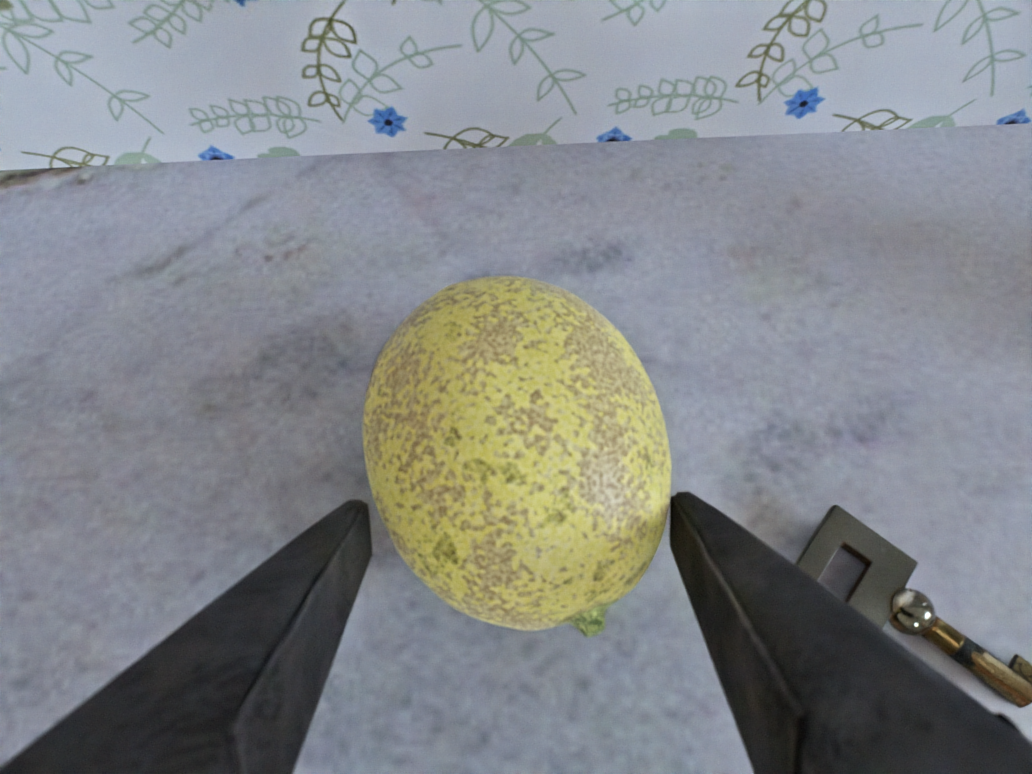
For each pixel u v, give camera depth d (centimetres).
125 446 23.8
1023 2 24.6
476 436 15.9
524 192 28.2
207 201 28.5
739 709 12.8
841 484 22.5
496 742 19.5
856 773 8.9
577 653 20.5
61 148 28.7
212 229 27.8
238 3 23.7
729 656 13.4
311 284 26.5
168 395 24.6
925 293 25.6
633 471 16.5
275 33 24.7
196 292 26.5
